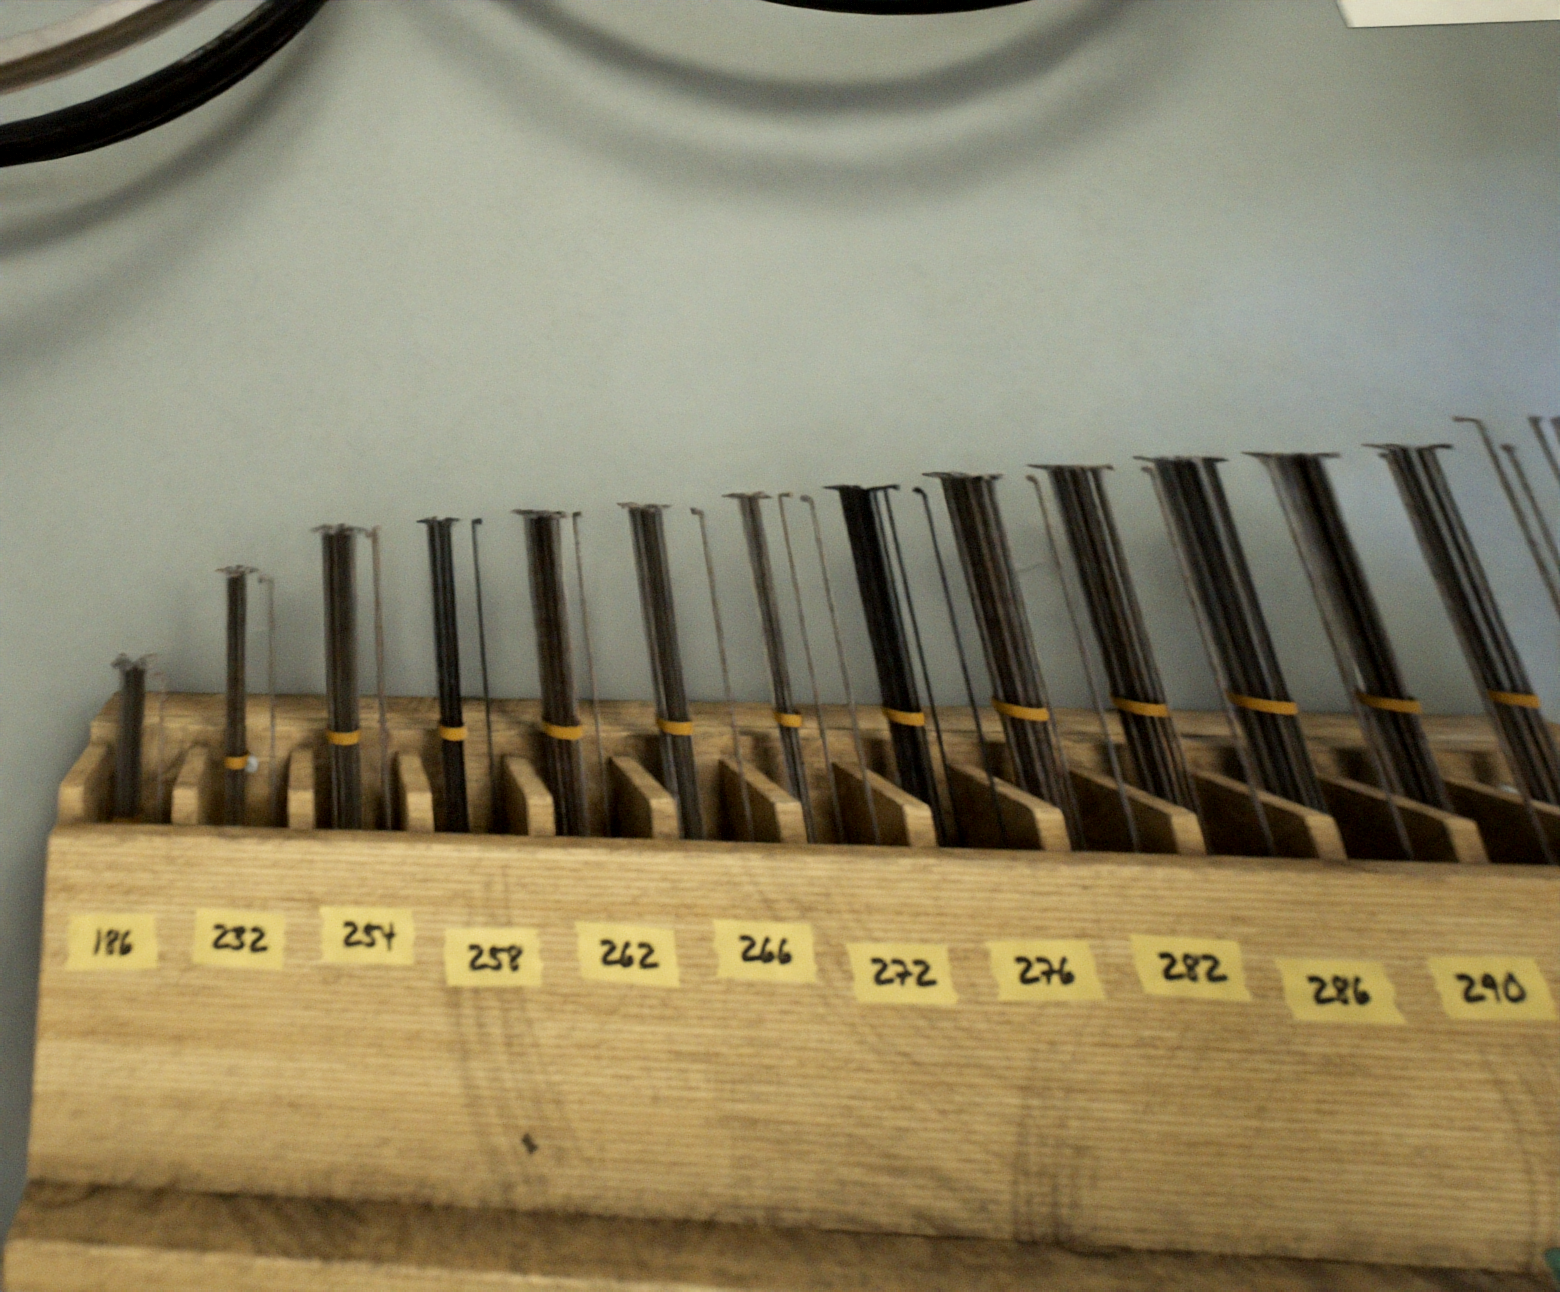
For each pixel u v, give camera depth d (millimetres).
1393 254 436
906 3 438
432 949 292
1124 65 479
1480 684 308
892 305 448
